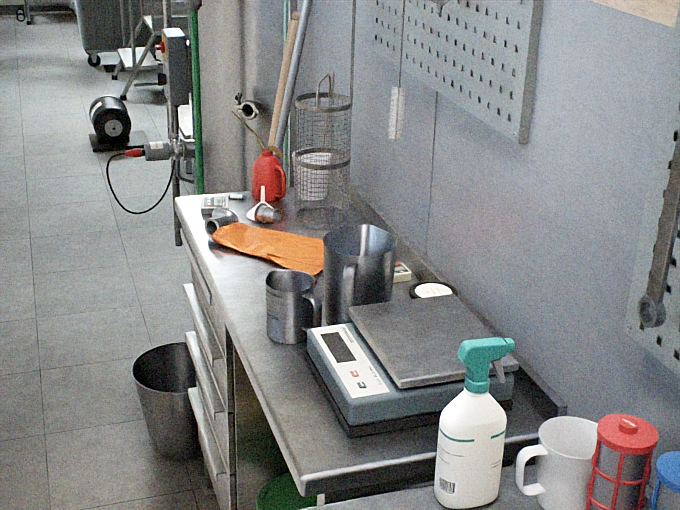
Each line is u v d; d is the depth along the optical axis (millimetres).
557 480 1325
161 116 6207
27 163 5317
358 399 1492
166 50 3504
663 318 1157
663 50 1203
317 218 2333
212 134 3424
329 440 1507
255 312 1889
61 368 3372
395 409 1516
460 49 1723
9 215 4630
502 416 1323
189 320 3715
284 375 1679
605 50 1323
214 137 3418
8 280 3991
